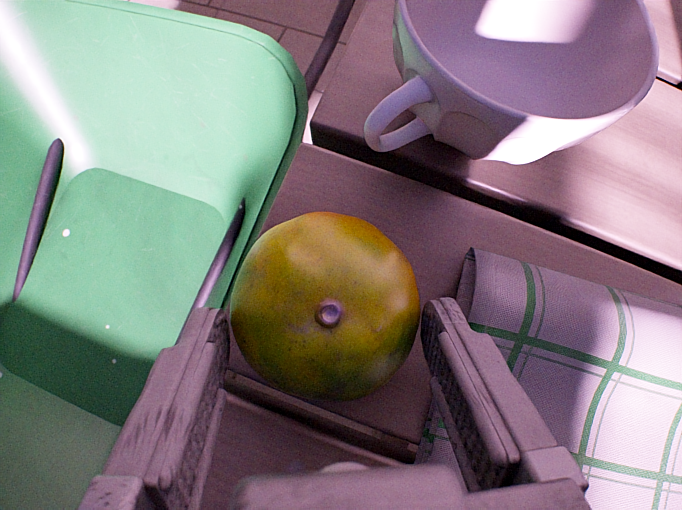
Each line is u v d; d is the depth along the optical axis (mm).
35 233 585
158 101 514
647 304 171
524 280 166
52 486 450
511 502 62
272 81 426
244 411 172
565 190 199
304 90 392
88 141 611
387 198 197
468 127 149
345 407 173
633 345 159
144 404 92
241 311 130
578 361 162
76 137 603
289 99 407
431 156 203
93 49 477
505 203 208
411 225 194
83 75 515
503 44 203
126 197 617
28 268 582
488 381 100
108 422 532
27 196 578
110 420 533
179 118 527
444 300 137
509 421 88
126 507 67
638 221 196
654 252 192
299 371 122
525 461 78
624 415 165
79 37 468
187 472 90
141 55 466
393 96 141
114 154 614
